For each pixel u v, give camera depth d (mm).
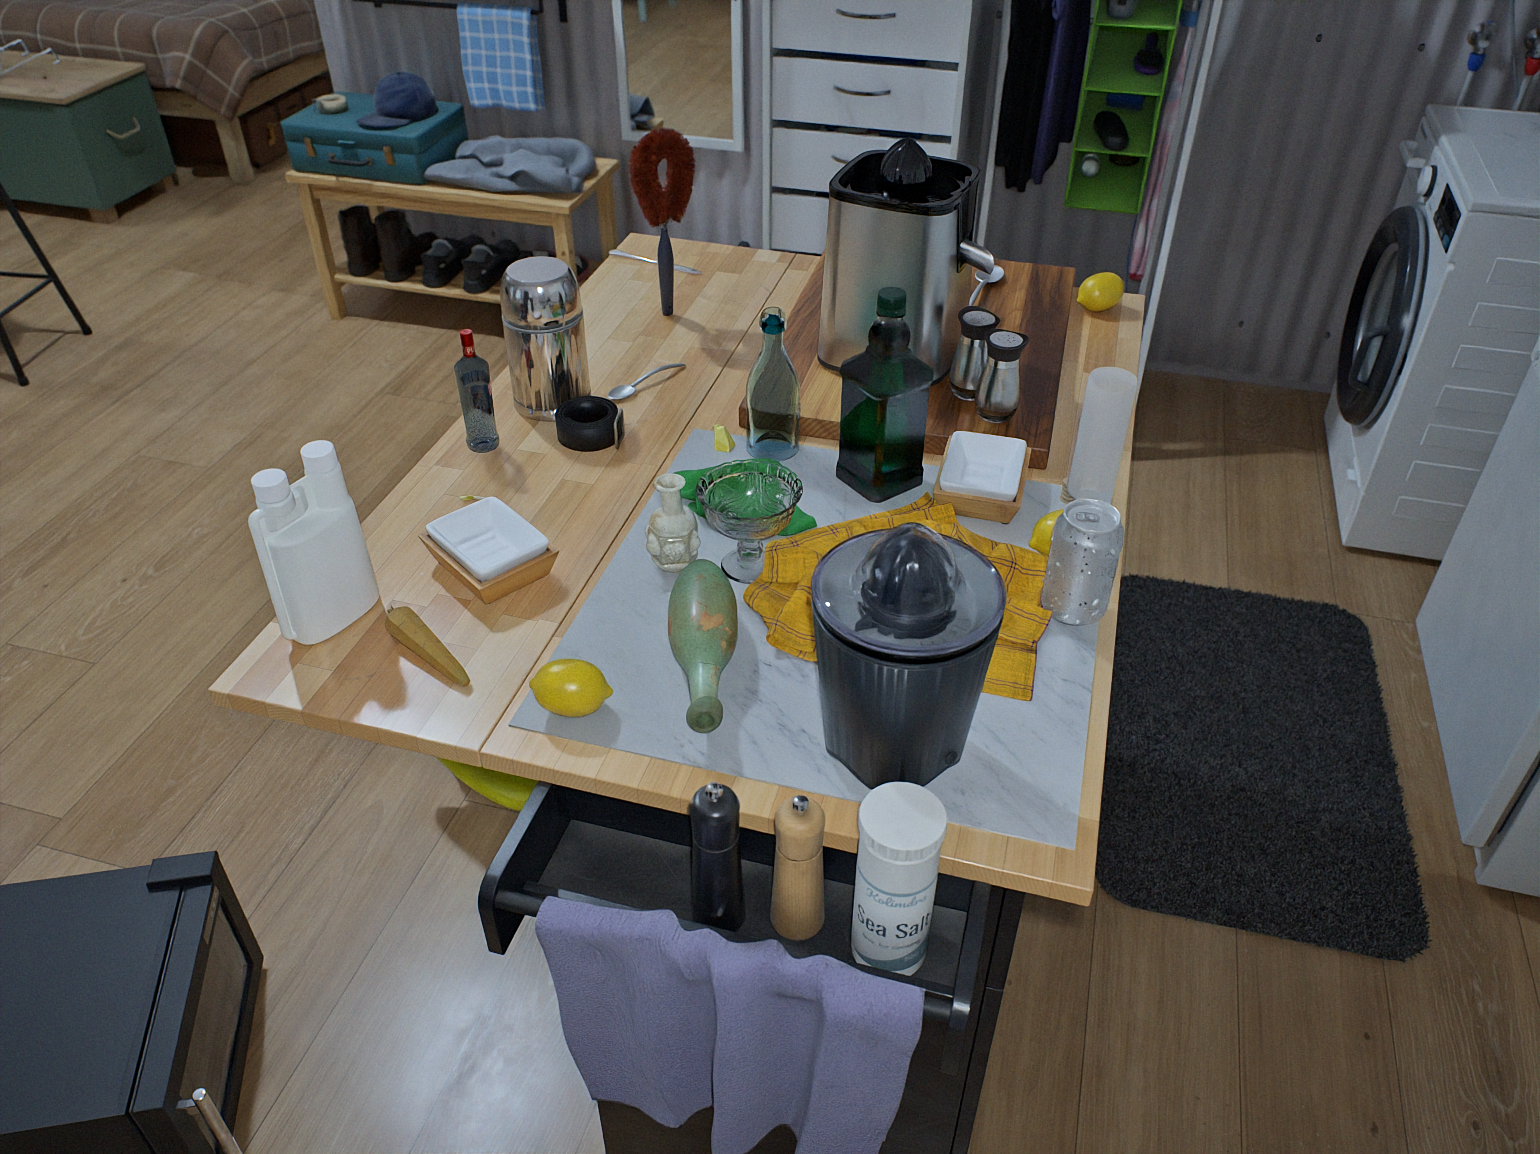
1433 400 2516
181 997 1591
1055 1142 1714
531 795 1063
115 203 4283
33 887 1729
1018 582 1258
